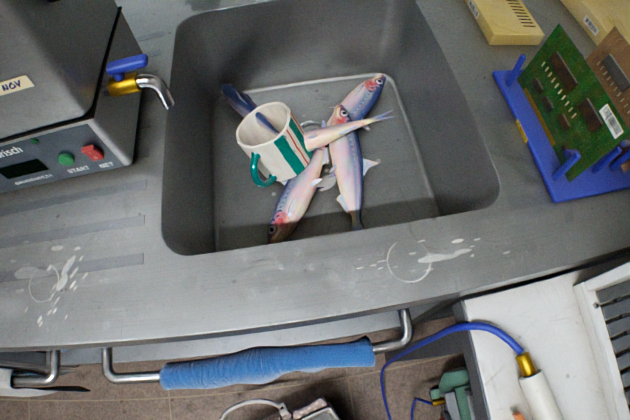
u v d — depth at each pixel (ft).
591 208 1.235
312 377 3.686
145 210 1.275
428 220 1.235
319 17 1.909
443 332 1.358
